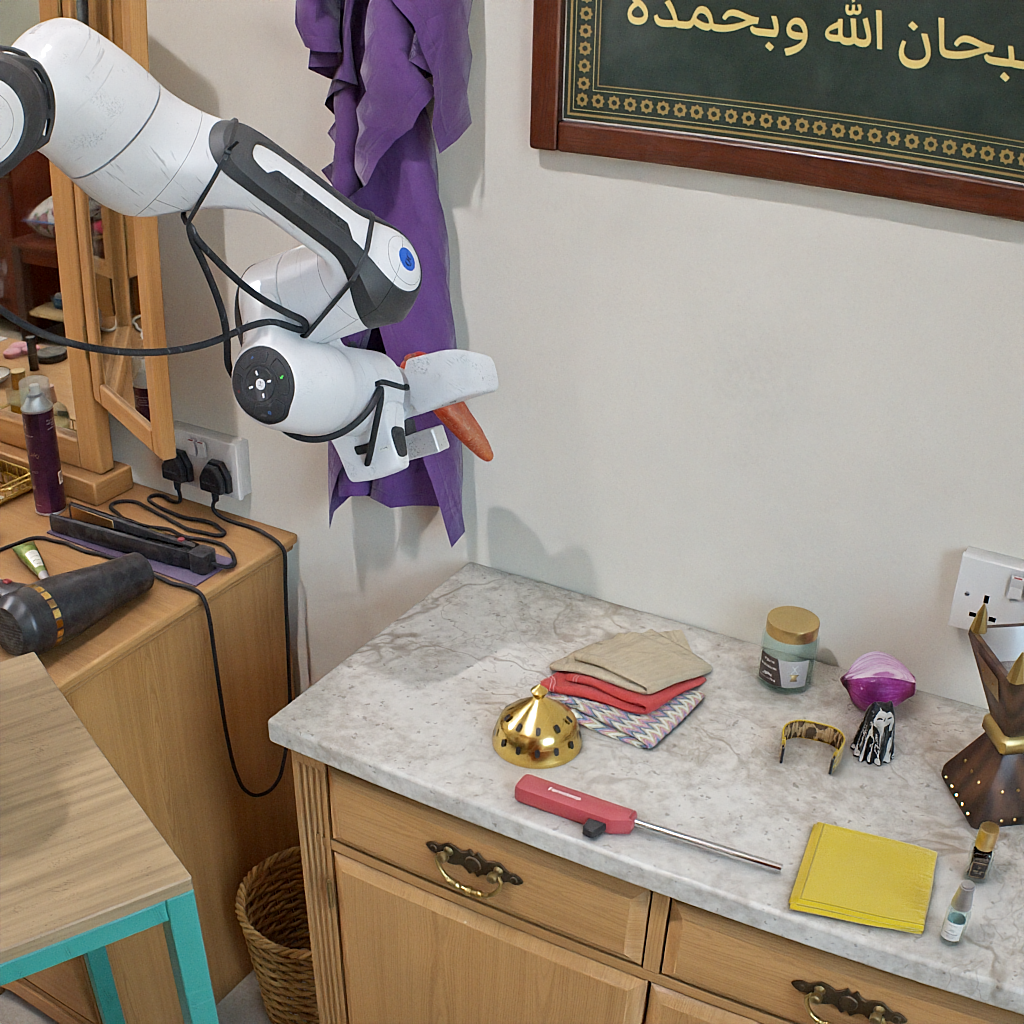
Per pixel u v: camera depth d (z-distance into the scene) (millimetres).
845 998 1056
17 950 931
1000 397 1202
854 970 1049
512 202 1403
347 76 1338
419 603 1527
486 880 1240
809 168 1191
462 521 1576
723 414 1372
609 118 1291
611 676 1342
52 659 1454
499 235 1429
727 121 1227
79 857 1031
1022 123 1077
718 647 1446
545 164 1364
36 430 1742
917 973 993
